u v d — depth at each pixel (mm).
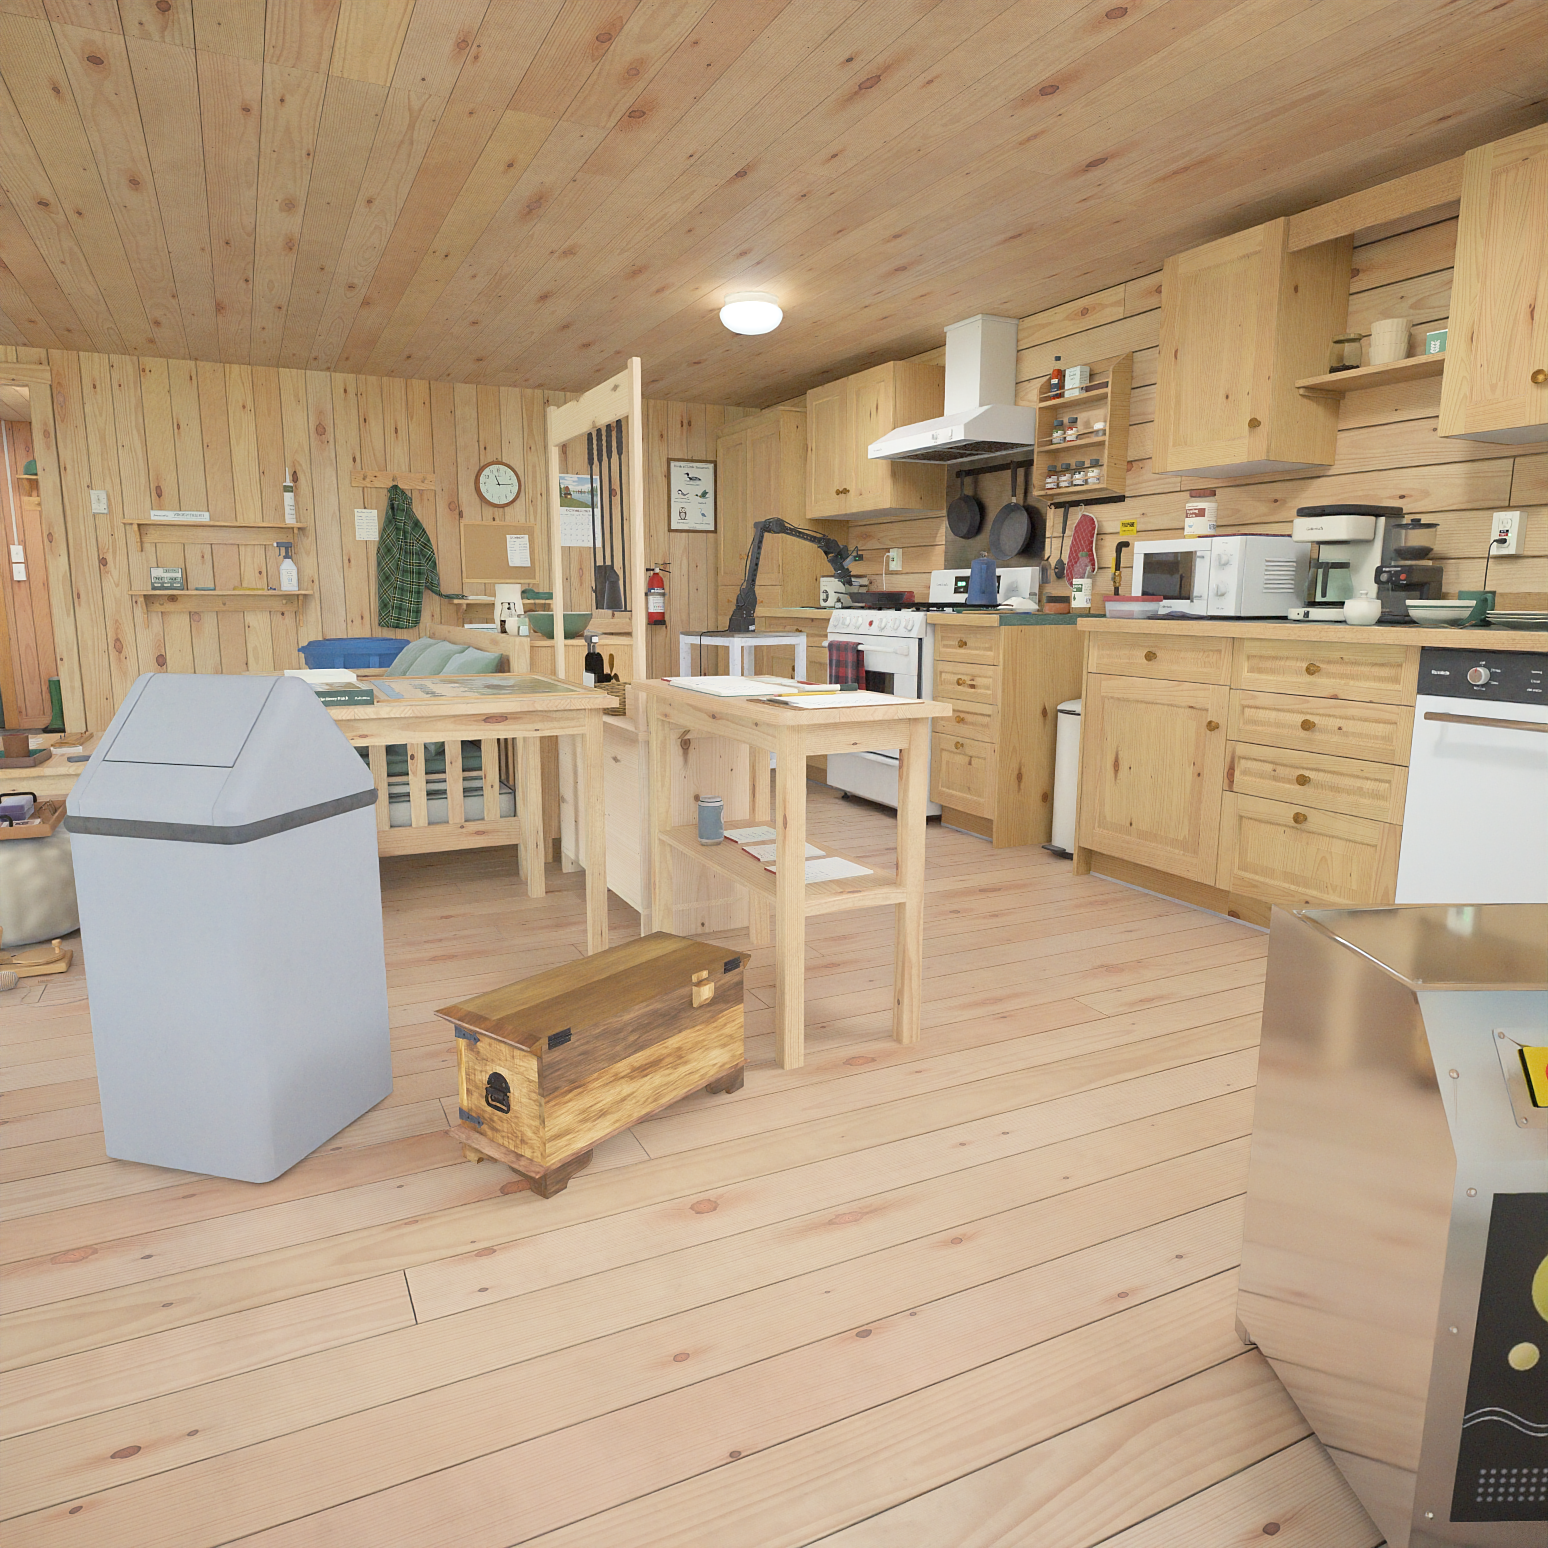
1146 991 2696
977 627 4205
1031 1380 1359
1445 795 2585
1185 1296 1522
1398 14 2221
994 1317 1478
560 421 3448
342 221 3489
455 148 2915
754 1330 1451
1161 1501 1176
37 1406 1308
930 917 3311
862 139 2854
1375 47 2356
